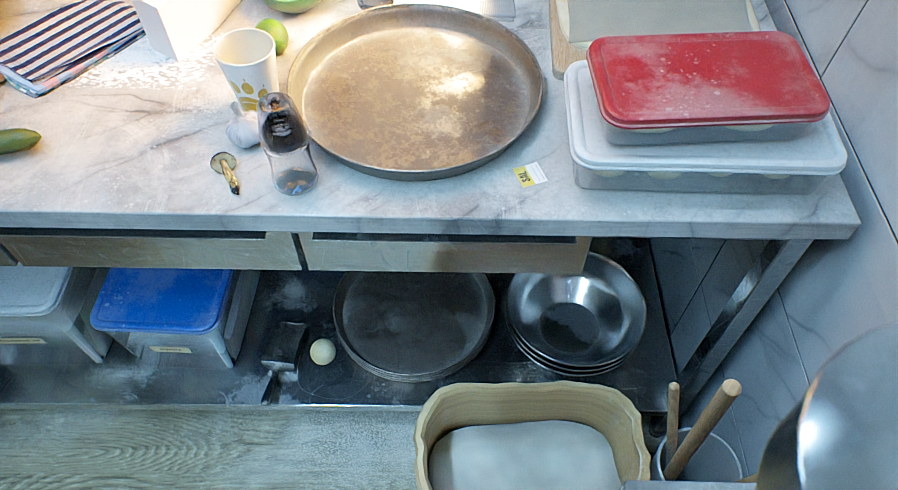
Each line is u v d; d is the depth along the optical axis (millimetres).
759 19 1193
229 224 940
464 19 1144
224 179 959
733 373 1385
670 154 897
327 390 1558
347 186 954
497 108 1052
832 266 1033
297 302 1697
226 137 1008
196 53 1120
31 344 1485
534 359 1566
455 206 935
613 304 1609
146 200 934
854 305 977
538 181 964
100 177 958
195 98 1057
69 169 966
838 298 1017
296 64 1055
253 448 1652
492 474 1320
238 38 990
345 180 961
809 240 999
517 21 1184
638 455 1189
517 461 1338
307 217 925
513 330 1516
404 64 1111
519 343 1576
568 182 964
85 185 949
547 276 1640
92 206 927
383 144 1003
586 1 1162
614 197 948
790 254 1028
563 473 1332
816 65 1090
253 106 1009
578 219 926
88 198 935
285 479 1609
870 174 945
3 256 1058
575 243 968
